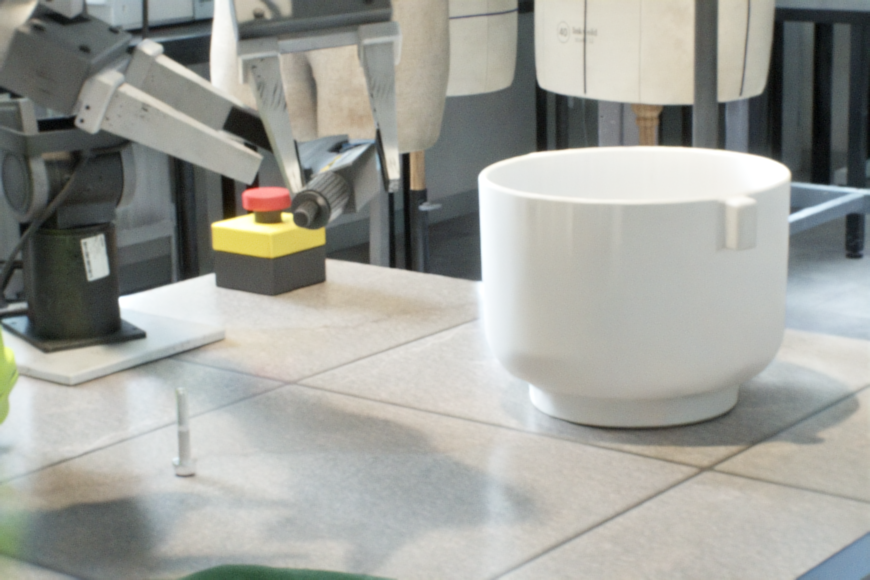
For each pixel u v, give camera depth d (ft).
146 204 16.215
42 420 4.267
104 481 3.856
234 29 3.607
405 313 5.117
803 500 3.650
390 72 3.541
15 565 3.426
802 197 15.105
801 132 21.526
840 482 3.743
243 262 5.377
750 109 15.499
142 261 16.764
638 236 3.896
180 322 4.964
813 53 19.622
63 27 3.439
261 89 3.508
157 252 16.918
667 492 3.712
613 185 4.519
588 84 8.719
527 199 3.980
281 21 3.547
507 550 3.438
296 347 4.811
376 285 5.435
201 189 16.689
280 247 5.330
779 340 4.146
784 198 4.072
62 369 4.558
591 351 3.976
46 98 3.354
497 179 4.325
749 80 8.574
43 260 4.726
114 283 4.797
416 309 5.156
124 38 3.553
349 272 5.601
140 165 16.124
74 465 3.958
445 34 7.971
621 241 3.903
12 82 3.352
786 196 4.088
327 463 3.931
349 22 3.584
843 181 19.731
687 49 8.405
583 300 3.956
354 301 5.259
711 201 3.903
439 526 3.563
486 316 4.223
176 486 3.816
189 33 13.543
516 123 20.113
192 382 4.530
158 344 4.757
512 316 4.084
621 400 4.071
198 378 4.561
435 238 18.495
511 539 3.490
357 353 4.742
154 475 3.885
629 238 3.899
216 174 16.716
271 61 3.531
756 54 8.563
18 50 3.335
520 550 3.436
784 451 3.933
